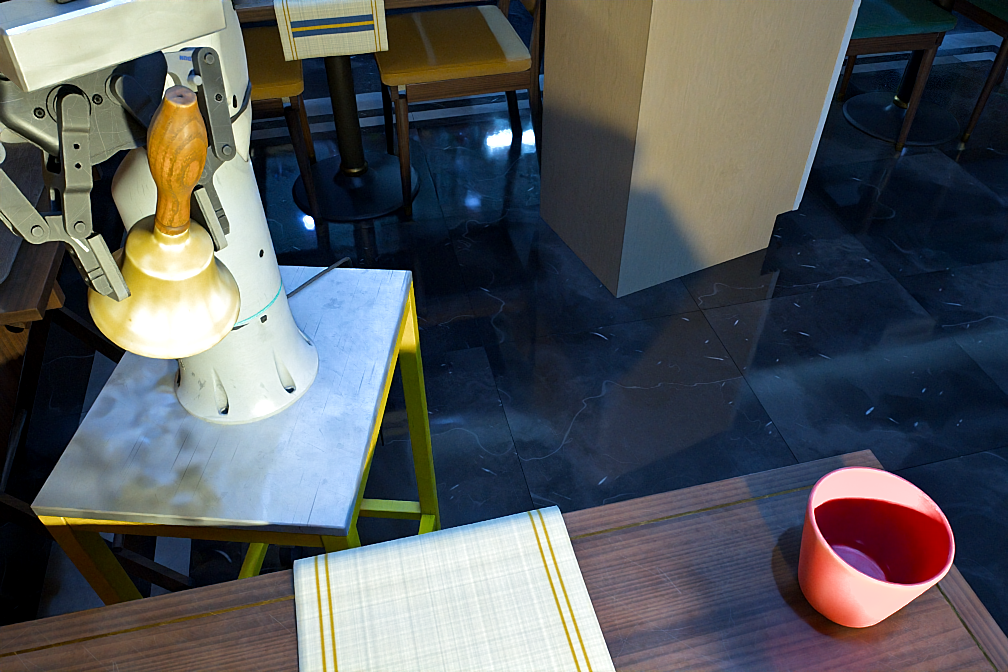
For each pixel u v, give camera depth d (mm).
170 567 1479
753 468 1651
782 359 1898
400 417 1763
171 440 783
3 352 1000
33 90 282
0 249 1020
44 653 596
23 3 279
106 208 2412
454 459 1673
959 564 1476
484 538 668
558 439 1714
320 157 2638
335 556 656
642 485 1620
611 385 1835
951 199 2435
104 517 726
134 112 365
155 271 387
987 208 2397
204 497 731
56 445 1703
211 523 718
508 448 1695
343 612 621
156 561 1489
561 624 613
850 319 2008
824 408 1778
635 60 1650
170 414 809
